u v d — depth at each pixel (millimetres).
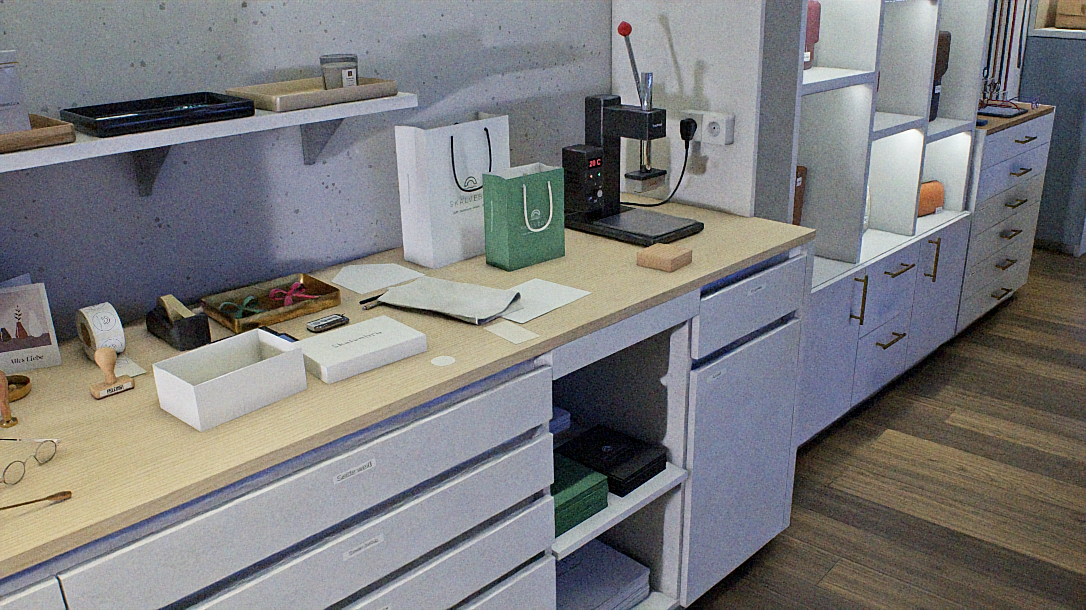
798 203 2946
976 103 3402
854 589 2347
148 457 1220
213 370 1416
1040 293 4398
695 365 2041
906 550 2497
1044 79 4790
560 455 1981
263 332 1452
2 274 1522
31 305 1466
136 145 1410
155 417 1330
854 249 2950
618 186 2251
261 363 1339
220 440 1263
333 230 1983
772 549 2519
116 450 1239
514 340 1582
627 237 2106
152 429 1295
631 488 1965
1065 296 4353
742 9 2162
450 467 1491
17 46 1454
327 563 1351
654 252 1948
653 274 1904
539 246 1977
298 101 1605
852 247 2953
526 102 2302
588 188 2164
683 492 2087
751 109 2219
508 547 1648
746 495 2272
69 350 1573
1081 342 3824
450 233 1975
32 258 1551
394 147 2046
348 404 1363
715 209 2376
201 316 1568
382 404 1361
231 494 1258
